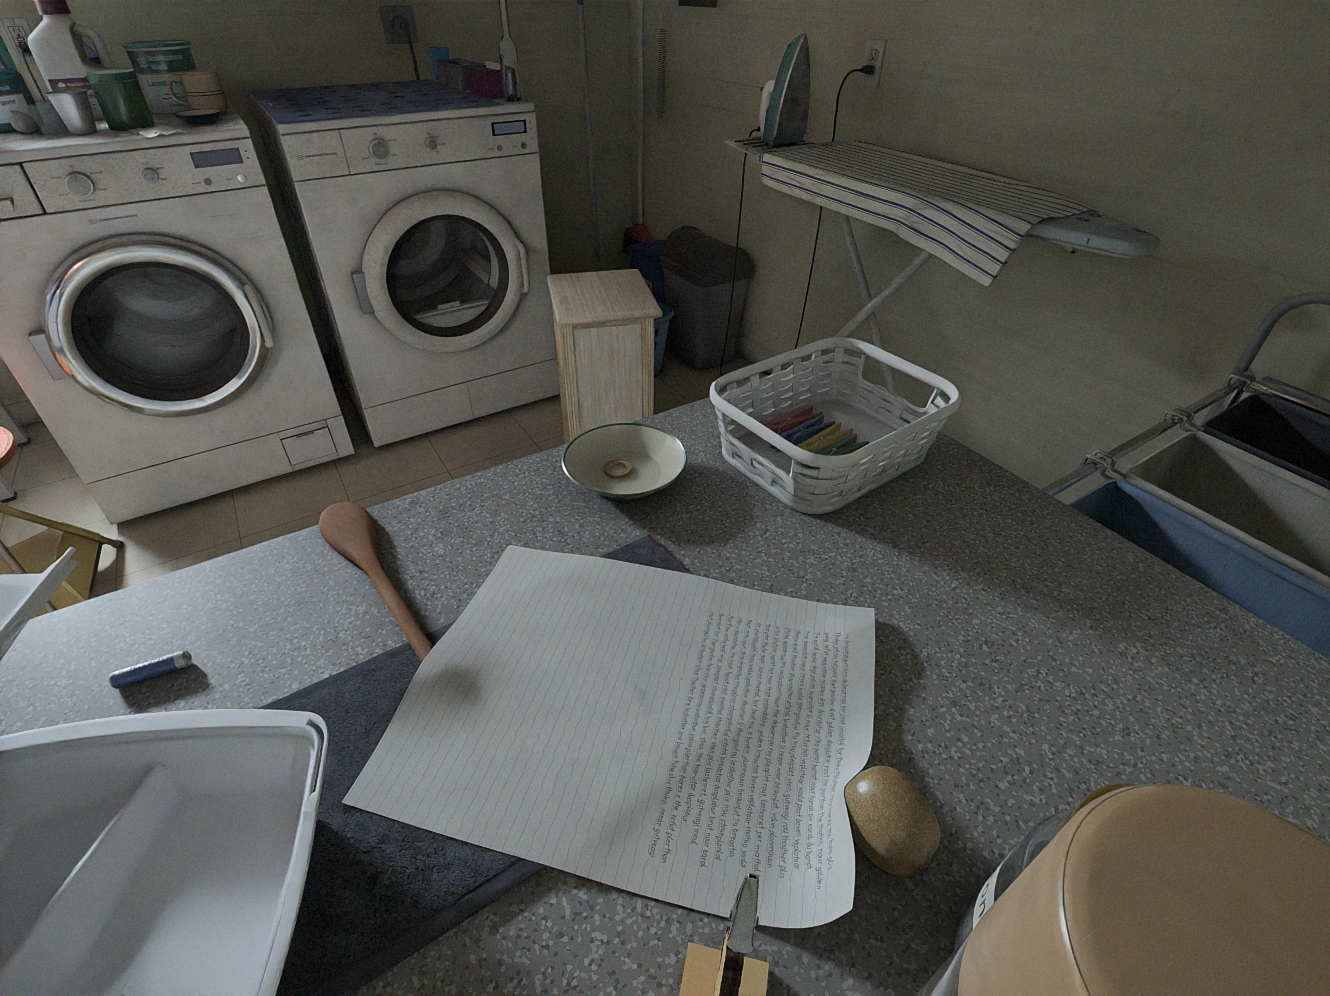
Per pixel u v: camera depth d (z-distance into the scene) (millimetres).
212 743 337
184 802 340
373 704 393
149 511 1879
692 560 502
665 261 2541
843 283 2177
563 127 2790
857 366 665
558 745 374
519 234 2046
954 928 306
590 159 2863
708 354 2623
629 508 550
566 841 332
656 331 2900
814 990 286
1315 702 405
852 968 293
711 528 532
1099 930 98
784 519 542
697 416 667
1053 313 1619
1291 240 1191
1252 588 762
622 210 3147
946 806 353
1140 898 101
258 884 309
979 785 362
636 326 1585
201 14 1998
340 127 1641
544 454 611
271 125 1703
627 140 2974
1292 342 1239
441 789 352
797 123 1862
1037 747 381
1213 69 1205
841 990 286
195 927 294
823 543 519
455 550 508
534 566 492
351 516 518
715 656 425
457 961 293
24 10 1789
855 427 647
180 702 397
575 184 2953
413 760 365
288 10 2107
